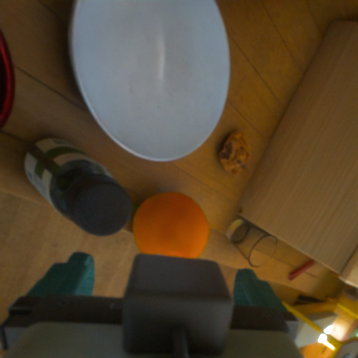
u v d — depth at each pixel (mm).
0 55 151
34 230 1095
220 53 247
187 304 90
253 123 371
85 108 252
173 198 292
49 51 220
